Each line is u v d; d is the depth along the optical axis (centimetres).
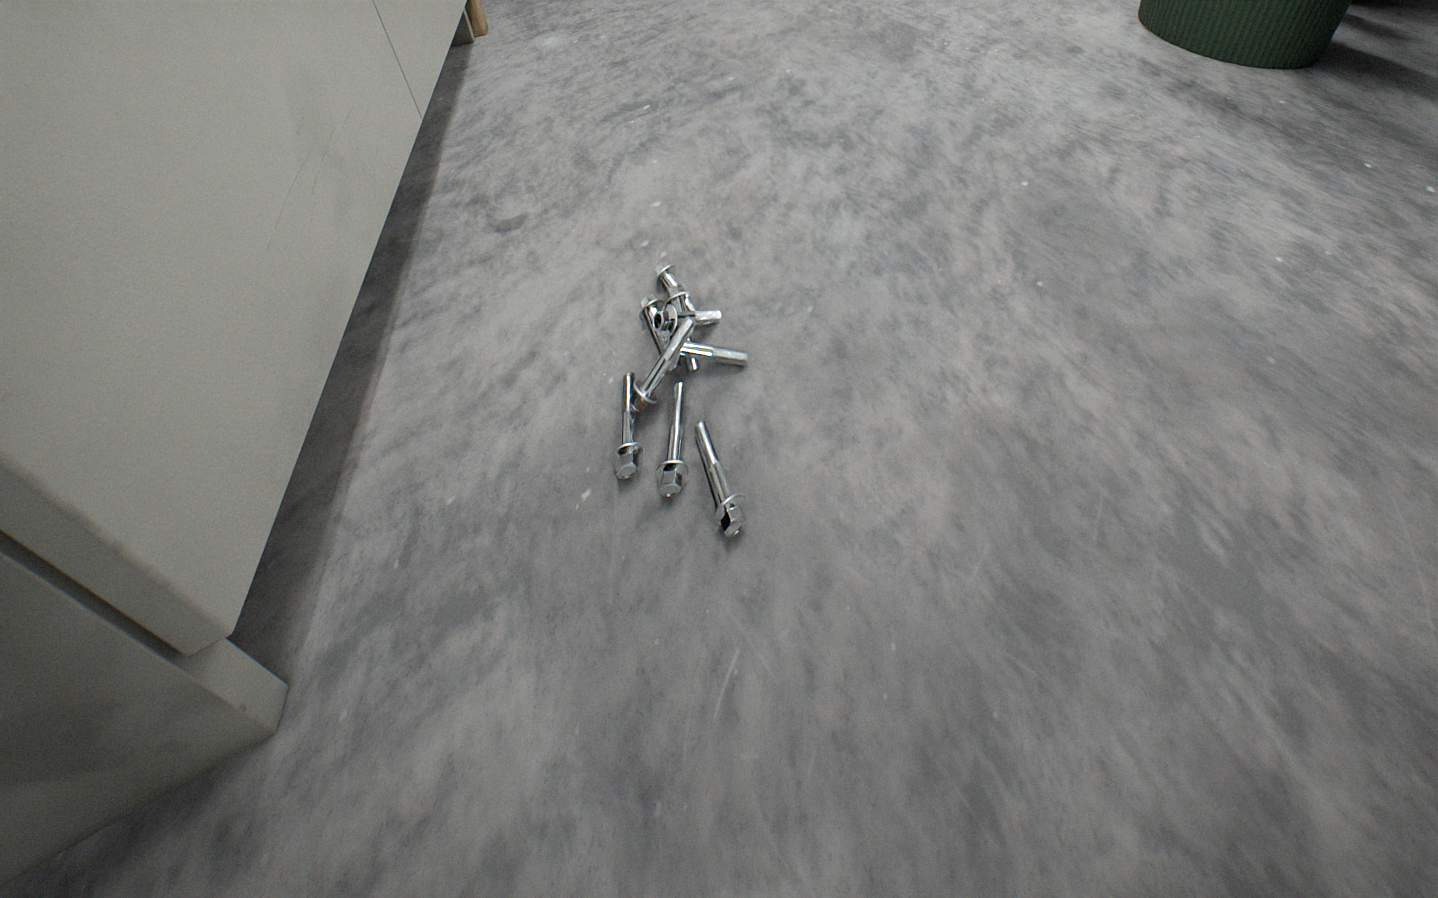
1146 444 39.4
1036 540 34.7
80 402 20.5
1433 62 86.7
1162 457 38.7
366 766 27.3
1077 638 30.8
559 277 53.4
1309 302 49.3
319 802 26.4
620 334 47.9
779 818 25.7
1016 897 23.8
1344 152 67.7
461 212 61.6
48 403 19.4
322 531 35.9
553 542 35.1
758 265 54.2
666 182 65.3
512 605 32.5
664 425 41.2
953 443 39.7
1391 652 30.1
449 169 68.3
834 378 44.1
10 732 21.7
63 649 21.3
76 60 23.0
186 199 27.1
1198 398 42.2
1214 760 27.0
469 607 32.5
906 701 28.9
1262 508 35.9
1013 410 41.7
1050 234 57.0
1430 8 104.8
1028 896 23.8
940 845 25.0
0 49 20.2
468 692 29.5
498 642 31.1
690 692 29.3
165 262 25.2
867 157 68.7
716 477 36.9
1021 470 38.1
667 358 42.3
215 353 27.0
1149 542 34.5
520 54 95.6
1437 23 99.0
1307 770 26.6
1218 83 82.5
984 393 42.8
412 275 54.0
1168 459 38.5
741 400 42.7
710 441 39.1
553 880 24.4
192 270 26.6
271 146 34.4
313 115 39.7
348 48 47.2
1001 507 36.3
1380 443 39.2
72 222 21.5
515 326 48.8
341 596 33.0
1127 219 58.6
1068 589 32.6
